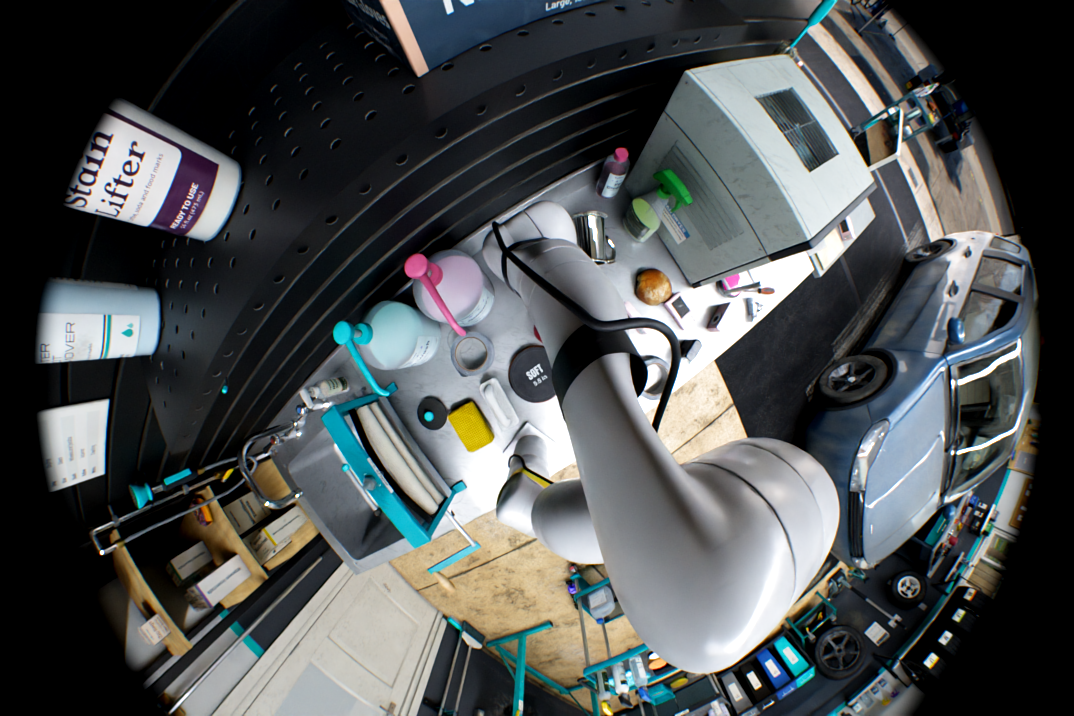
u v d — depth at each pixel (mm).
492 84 100
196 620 419
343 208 116
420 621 1621
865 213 700
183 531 528
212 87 66
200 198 77
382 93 99
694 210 511
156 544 436
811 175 283
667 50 109
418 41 77
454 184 425
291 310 396
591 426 128
